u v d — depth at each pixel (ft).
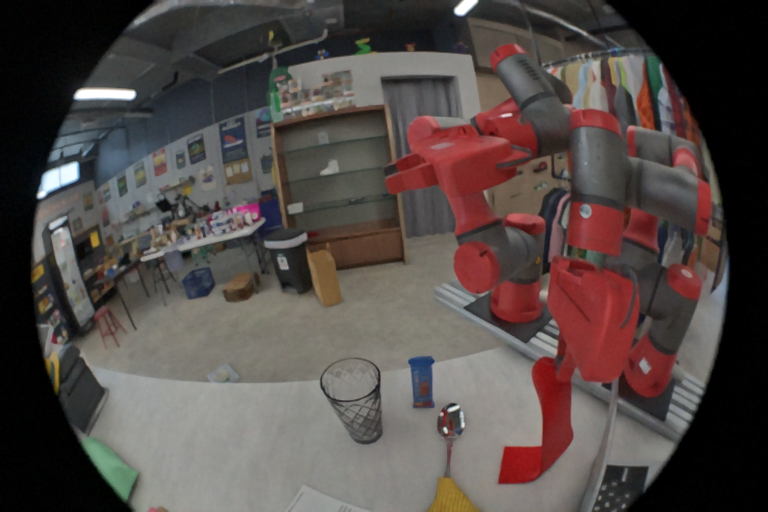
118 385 1.414
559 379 0.732
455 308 2.164
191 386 1.583
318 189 10.677
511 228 1.538
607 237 0.578
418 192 12.036
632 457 0.584
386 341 6.482
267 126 14.934
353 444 1.203
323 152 10.107
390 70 8.997
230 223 9.112
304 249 8.952
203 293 9.811
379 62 8.810
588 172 0.590
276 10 5.550
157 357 6.134
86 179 11.903
